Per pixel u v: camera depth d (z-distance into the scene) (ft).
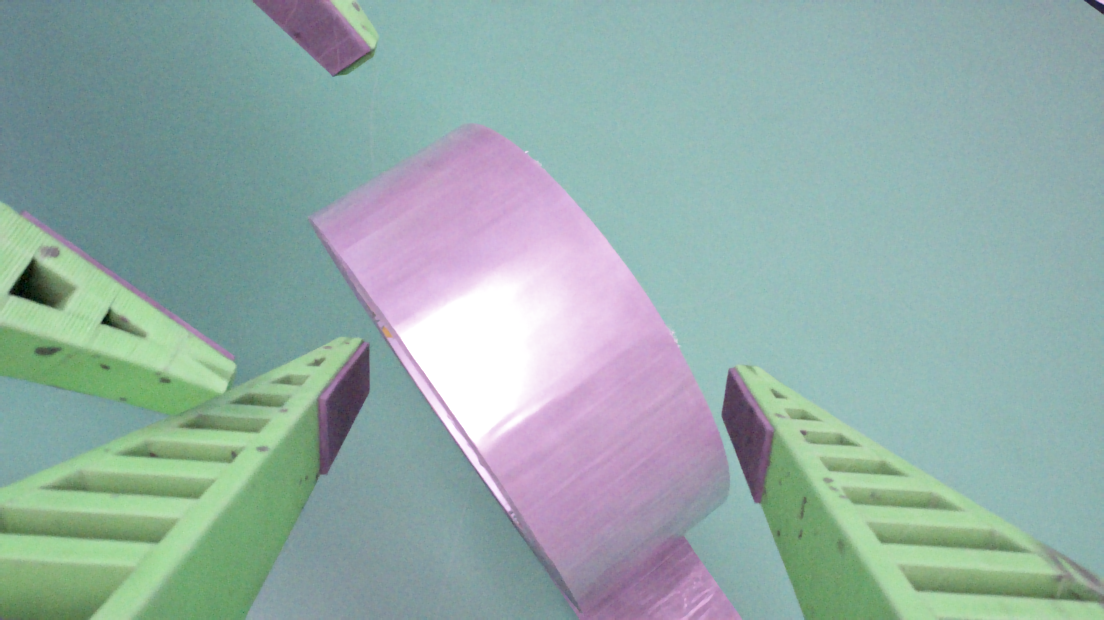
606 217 0.990
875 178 1.117
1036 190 1.164
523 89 1.092
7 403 0.737
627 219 0.994
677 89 1.148
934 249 1.060
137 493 0.263
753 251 1.002
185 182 0.908
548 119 1.068
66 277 0.240
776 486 0.334
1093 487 0.896
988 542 0.270
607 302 0.345
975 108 1.248
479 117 1.047
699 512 0.409
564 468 0.340
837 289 0.991
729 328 0.929
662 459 0.362
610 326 0.344
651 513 0.376
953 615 0.219
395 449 0.778
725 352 0.909
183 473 0.263
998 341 0.991
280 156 0.953
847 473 0.301
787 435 0.332
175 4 1.064
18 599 0.216
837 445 0.326
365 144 0.987
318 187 0.937
